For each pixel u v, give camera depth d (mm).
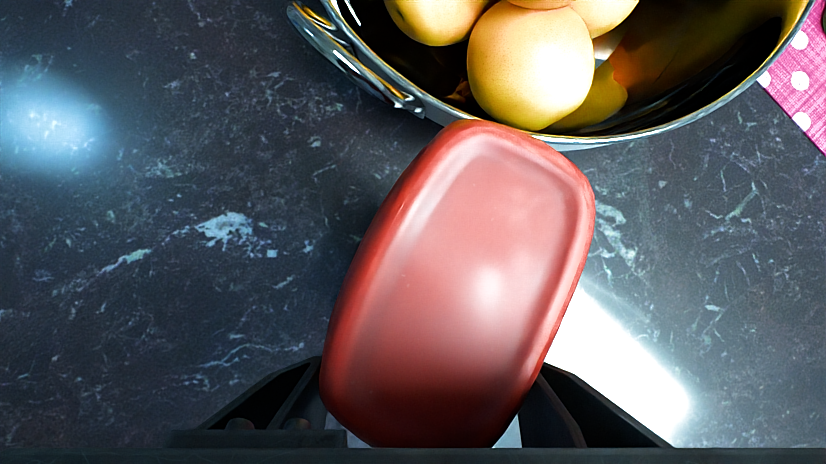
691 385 267
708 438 266
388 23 258
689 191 275
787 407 272
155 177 248
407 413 91
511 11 203
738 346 272
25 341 237
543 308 95
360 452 51
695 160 276
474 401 93
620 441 97
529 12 200
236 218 250
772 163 281
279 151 254
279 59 258
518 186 96
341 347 90
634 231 270
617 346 265
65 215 242
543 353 95
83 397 238
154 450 51
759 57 202
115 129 247
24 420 234
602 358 264
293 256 252
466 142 95
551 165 96
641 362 266
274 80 257
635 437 93
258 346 247
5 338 236
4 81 244
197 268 247
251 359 246
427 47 265
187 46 253
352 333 90
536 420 102
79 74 247
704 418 267
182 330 244
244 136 253
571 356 262
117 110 248
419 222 94
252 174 252
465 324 94
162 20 253
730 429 268
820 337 277
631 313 267
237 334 246
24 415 234
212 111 252
